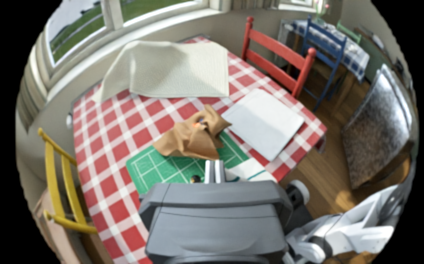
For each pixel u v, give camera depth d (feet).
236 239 0.261
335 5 5.055
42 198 1.064
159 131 1.668
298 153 1.509
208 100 1.890
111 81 1.966
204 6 3.154
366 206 0.872
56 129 2.206
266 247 0.236
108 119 1.773
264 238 0.256
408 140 1.178
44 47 1.090
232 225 0.294
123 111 1.834
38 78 1.298
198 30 3.133
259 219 0.303
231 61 2.324
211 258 0.203
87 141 1.594
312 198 3.512
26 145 1.339
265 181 0.405
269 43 2.162
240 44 4.173
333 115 4.985
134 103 1.898
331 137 4.483
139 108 1.849
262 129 1.653
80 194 3.432
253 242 0.248
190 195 0.368
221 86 2.003
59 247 0.680
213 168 0.560
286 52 2.002
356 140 3.515
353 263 1.889
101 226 1.081
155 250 0.229
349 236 0.712
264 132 1.633
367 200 0.906
